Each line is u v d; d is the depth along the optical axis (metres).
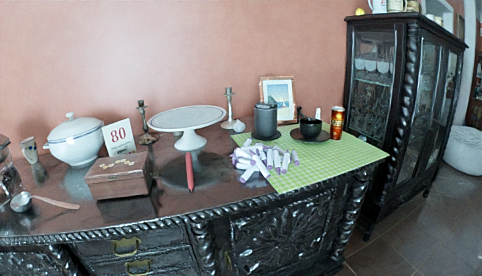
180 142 0.767
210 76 1.028
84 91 0.830
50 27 0.645
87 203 0.461
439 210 1.420
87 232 0.373
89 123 0.648
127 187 0.479
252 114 1.185
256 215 0.603
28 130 0.759
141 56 0.876
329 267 0.850
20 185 0.510
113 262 0.502
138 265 0.533
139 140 0.834
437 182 1.805
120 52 0.833
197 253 0.590
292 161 0.636
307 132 0.738
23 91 0.687
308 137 0.754
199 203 0.476
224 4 0.908
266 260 0.720
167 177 0.585
